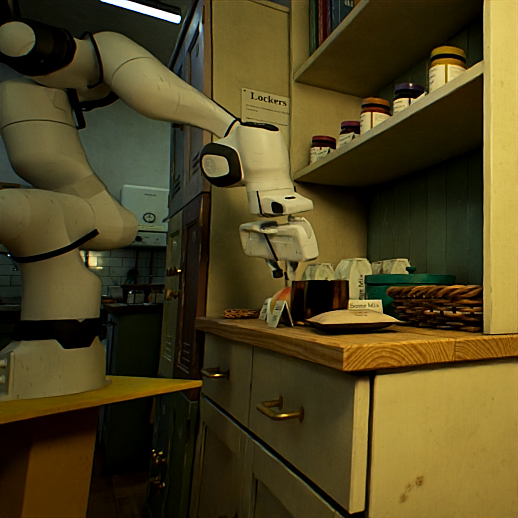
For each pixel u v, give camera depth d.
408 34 1.367
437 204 1.409
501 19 0.835
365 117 1.306
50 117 1.178
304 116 1.692
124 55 1.164
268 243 1.155
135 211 4.698
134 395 1.108
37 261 1.102
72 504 1.136
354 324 0.828
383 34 1.370
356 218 1.764
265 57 1.713
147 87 1.157
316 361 0.726
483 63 0.843
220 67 1.640
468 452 0.753
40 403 1.036
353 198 1.763
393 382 0.695
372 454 0.676
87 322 1.146
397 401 0.697
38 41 1.121
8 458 1.103
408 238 1.536
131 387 1.170
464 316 0.867
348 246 1.742
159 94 1.168
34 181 1.181
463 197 1.307
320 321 0.835
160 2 3.975
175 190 2.079
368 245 1.765
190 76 1.869
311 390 0.804
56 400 1.059
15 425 1.104
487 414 0.775
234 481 1.170
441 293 0.881
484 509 0.762
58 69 1.160
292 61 1.686
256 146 1.093
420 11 1.260
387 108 1.365
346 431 0.688
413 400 0.709
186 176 1.848
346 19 1.333
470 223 1.276
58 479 1.115
